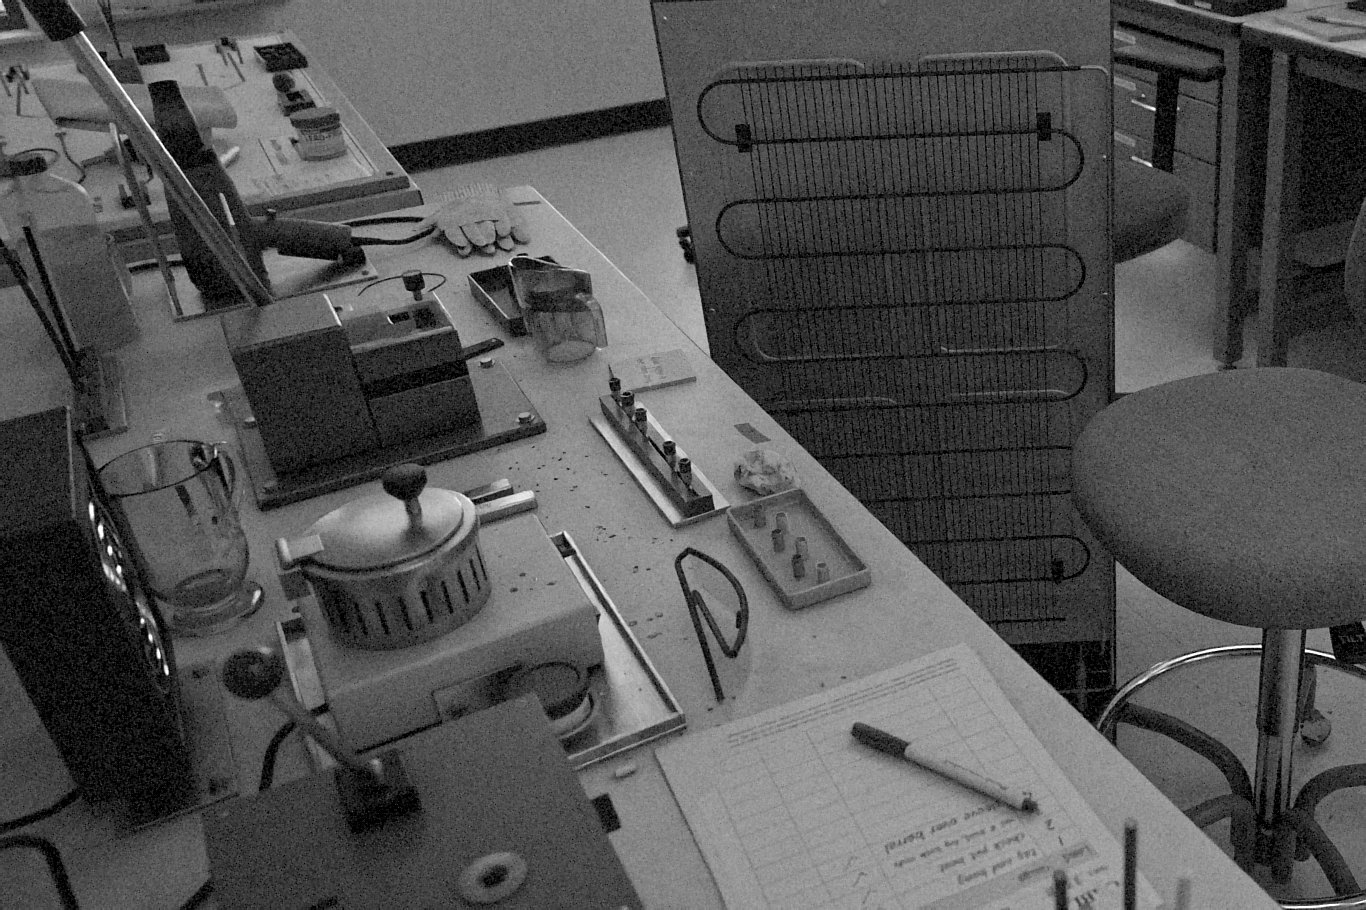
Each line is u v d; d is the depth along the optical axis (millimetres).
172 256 1746
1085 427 1606
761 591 1067
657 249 3997
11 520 764
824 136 1546
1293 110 2745
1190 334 3383
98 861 839
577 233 1776
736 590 988
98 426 1317
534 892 652
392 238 1780
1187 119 2999
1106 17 1491
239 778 900
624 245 4033
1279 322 2982
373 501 953
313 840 686
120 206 1845
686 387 1379
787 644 1007
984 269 1619
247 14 4249
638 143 4923
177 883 822
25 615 772
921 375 1704
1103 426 1581
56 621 782
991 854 820
